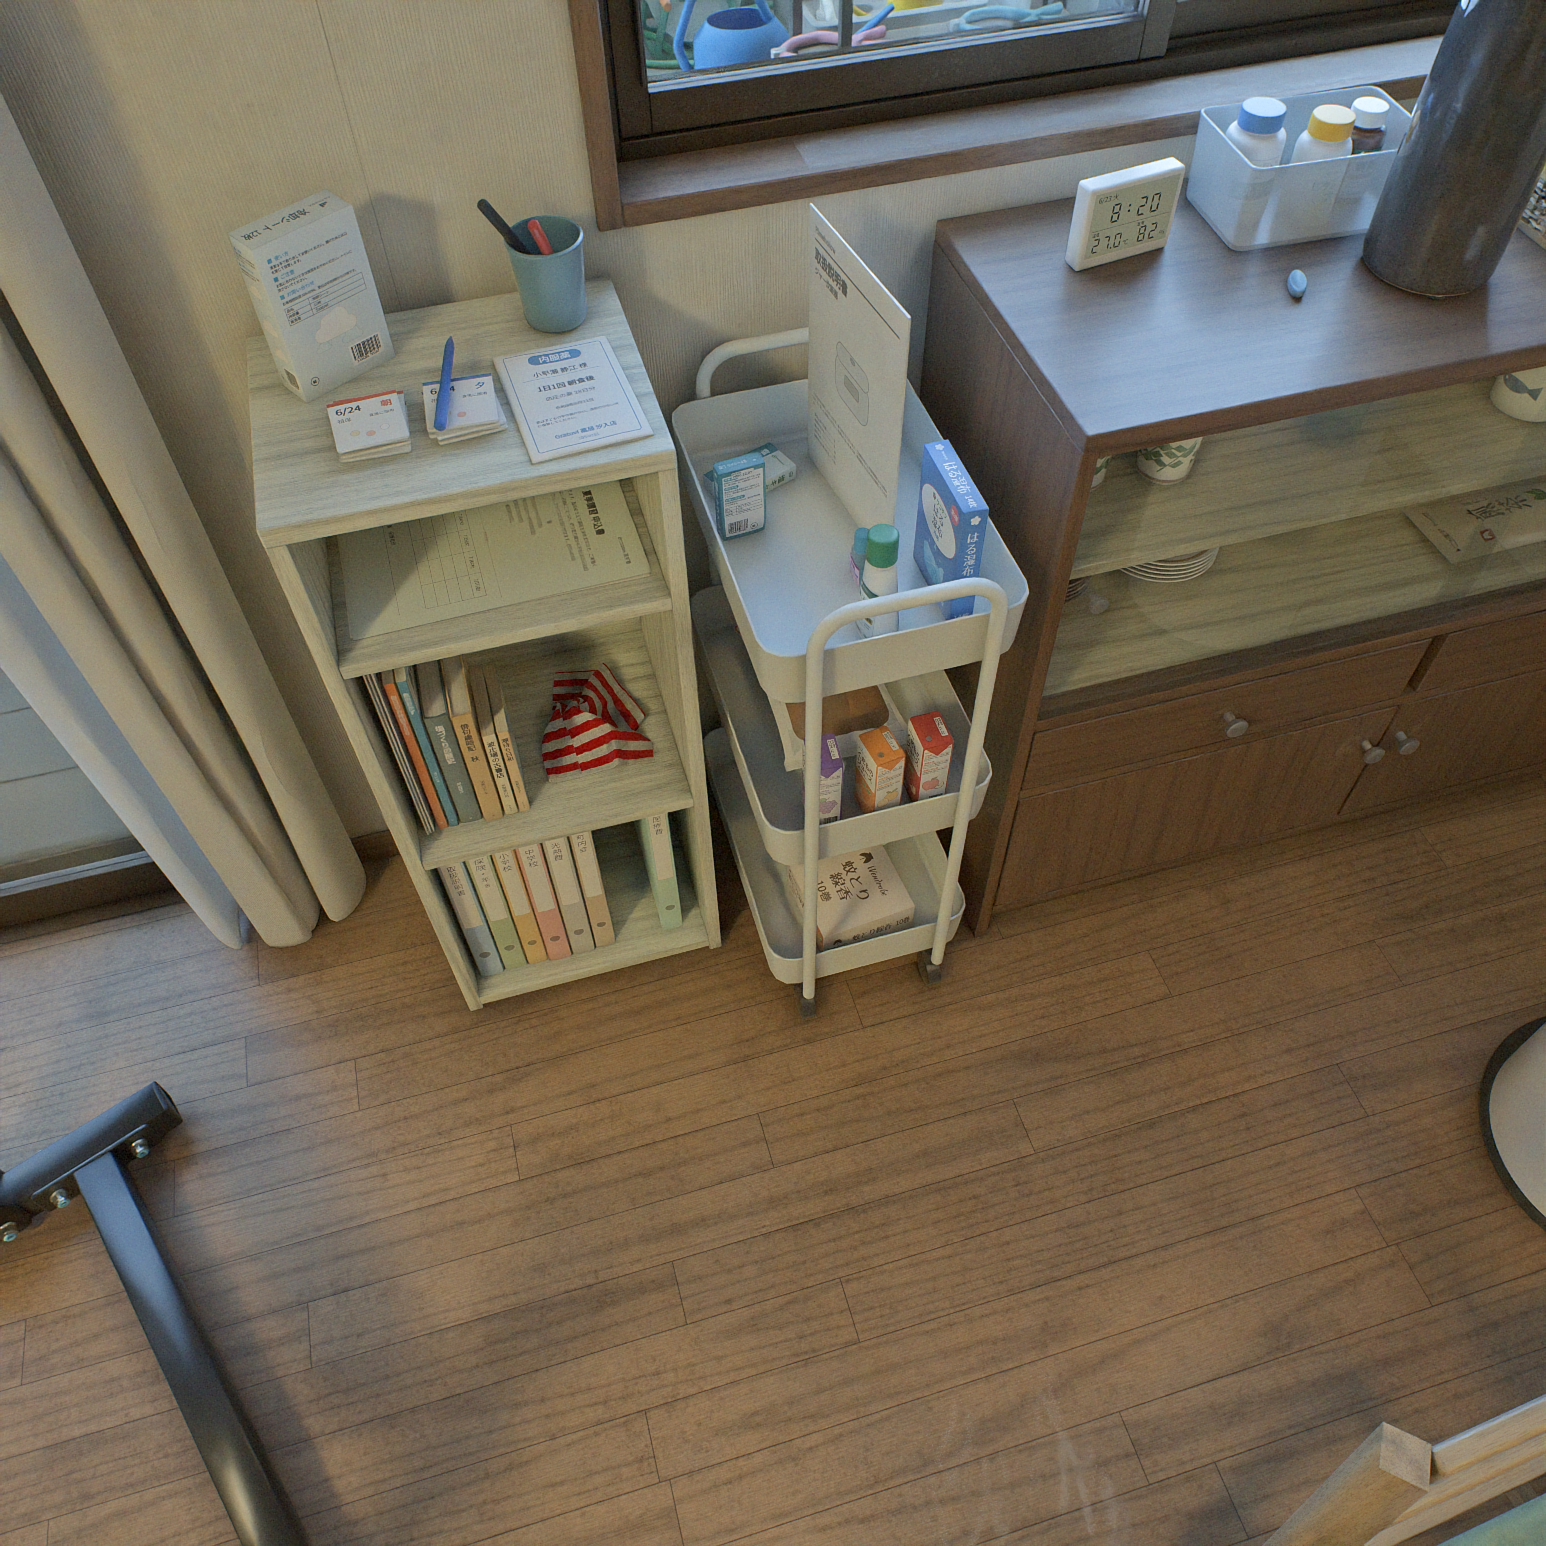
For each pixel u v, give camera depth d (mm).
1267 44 1378
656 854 1640
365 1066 1703
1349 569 1579
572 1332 1493
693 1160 1617
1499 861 1873
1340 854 1885
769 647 1263
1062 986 1759
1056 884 1748
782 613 1291
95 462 1172
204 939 1827
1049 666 1488
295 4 1033
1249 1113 1643
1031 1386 1449
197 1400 1394
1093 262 1266
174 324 1207
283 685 1596
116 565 1254
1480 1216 1558
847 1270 1531
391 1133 1645
